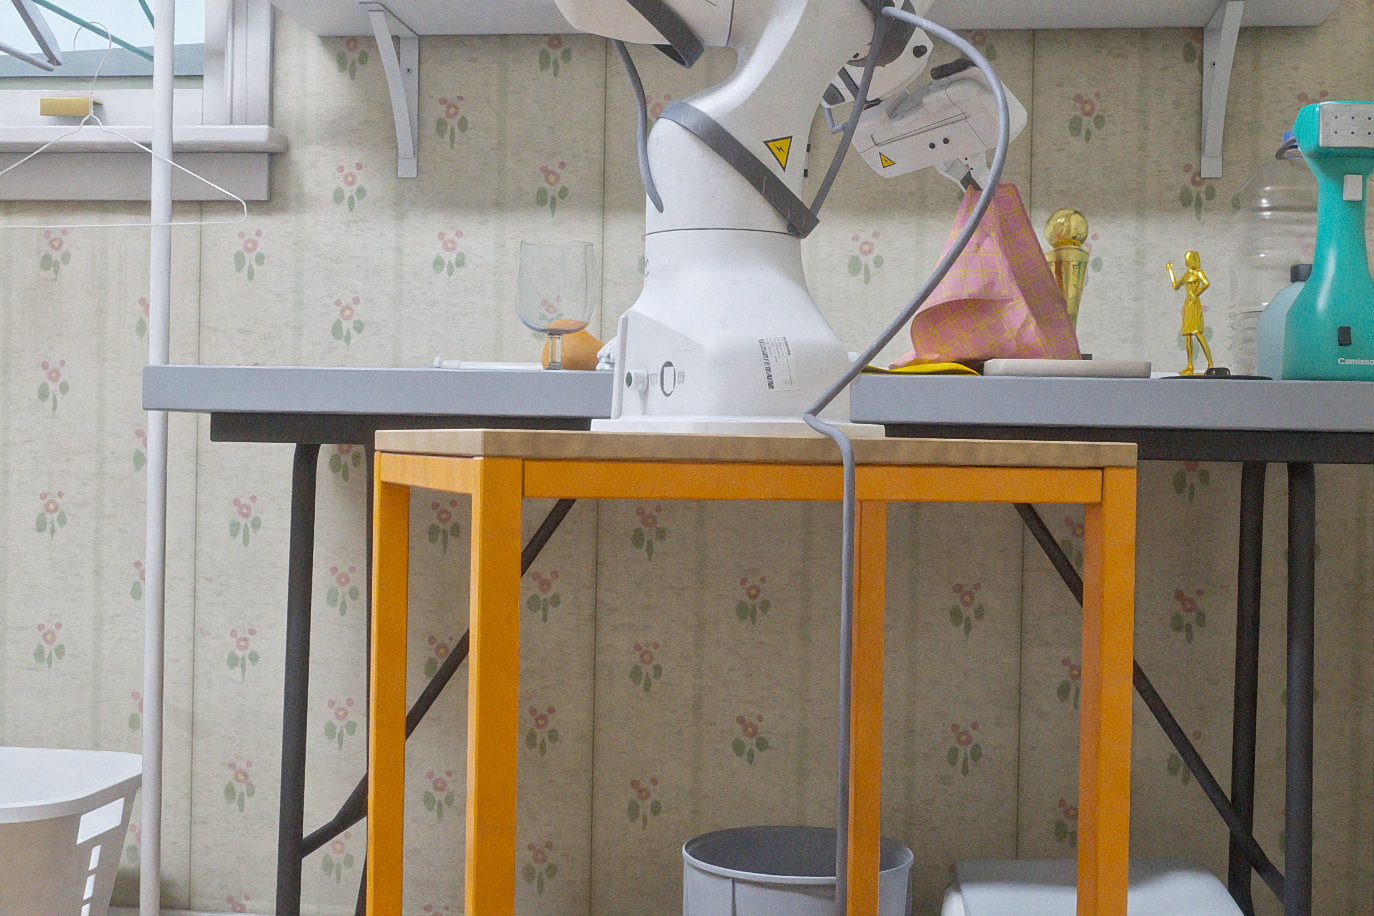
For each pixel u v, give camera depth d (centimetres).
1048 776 215.5
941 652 217.1
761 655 219.9
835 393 110.8
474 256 224.2
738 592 220.2
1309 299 172.2
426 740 225.3
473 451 103.7
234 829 228.6
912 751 217.6
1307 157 173.7
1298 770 171.0
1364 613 210.7
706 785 220.8
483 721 101.9
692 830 221.1
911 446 110.1
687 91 220.6
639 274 221.5
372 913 138.2
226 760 228.7
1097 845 114.6
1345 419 161.6
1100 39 214.2
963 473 111.3
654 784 221.6
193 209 228.8
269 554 227.8
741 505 220.1
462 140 224.3
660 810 221.6
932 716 217.2
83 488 230.9
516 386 171.3
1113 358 214.2
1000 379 165.5
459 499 224.6
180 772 229.5
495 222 223.8
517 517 102.4
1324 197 173.6
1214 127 210.2
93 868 202.7
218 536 228.6
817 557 218.9
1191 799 213.4
